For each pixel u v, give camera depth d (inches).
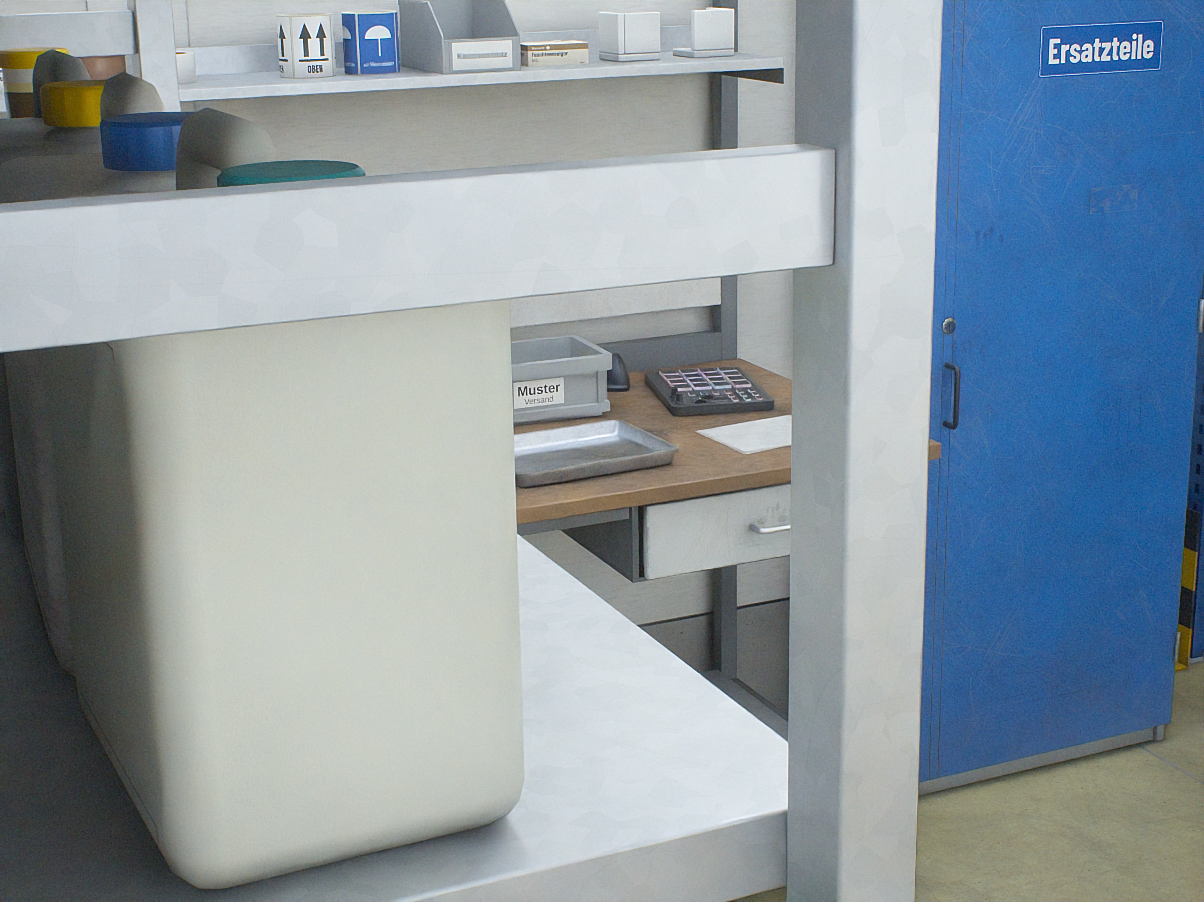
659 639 163.09
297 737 25.82
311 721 25.86
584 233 23.41
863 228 24.64
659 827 28.00
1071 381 149.87
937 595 149.54
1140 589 158.50
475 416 25.86
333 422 24.94
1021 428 148.93
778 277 159.12
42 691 33.41
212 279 21.59
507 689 27.23
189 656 24.89
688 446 130.75
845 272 24.83
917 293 25.25
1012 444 148.95
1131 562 157.32
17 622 36.74
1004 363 146.64
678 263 24.07
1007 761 157.01
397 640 26.16
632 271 23.82
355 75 131.01
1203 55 147.36
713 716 31.84
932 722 152.56
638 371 152.54
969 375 145.51
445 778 27.04
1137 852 145.61
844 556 25.86
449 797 27.15
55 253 20.79
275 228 21.76
